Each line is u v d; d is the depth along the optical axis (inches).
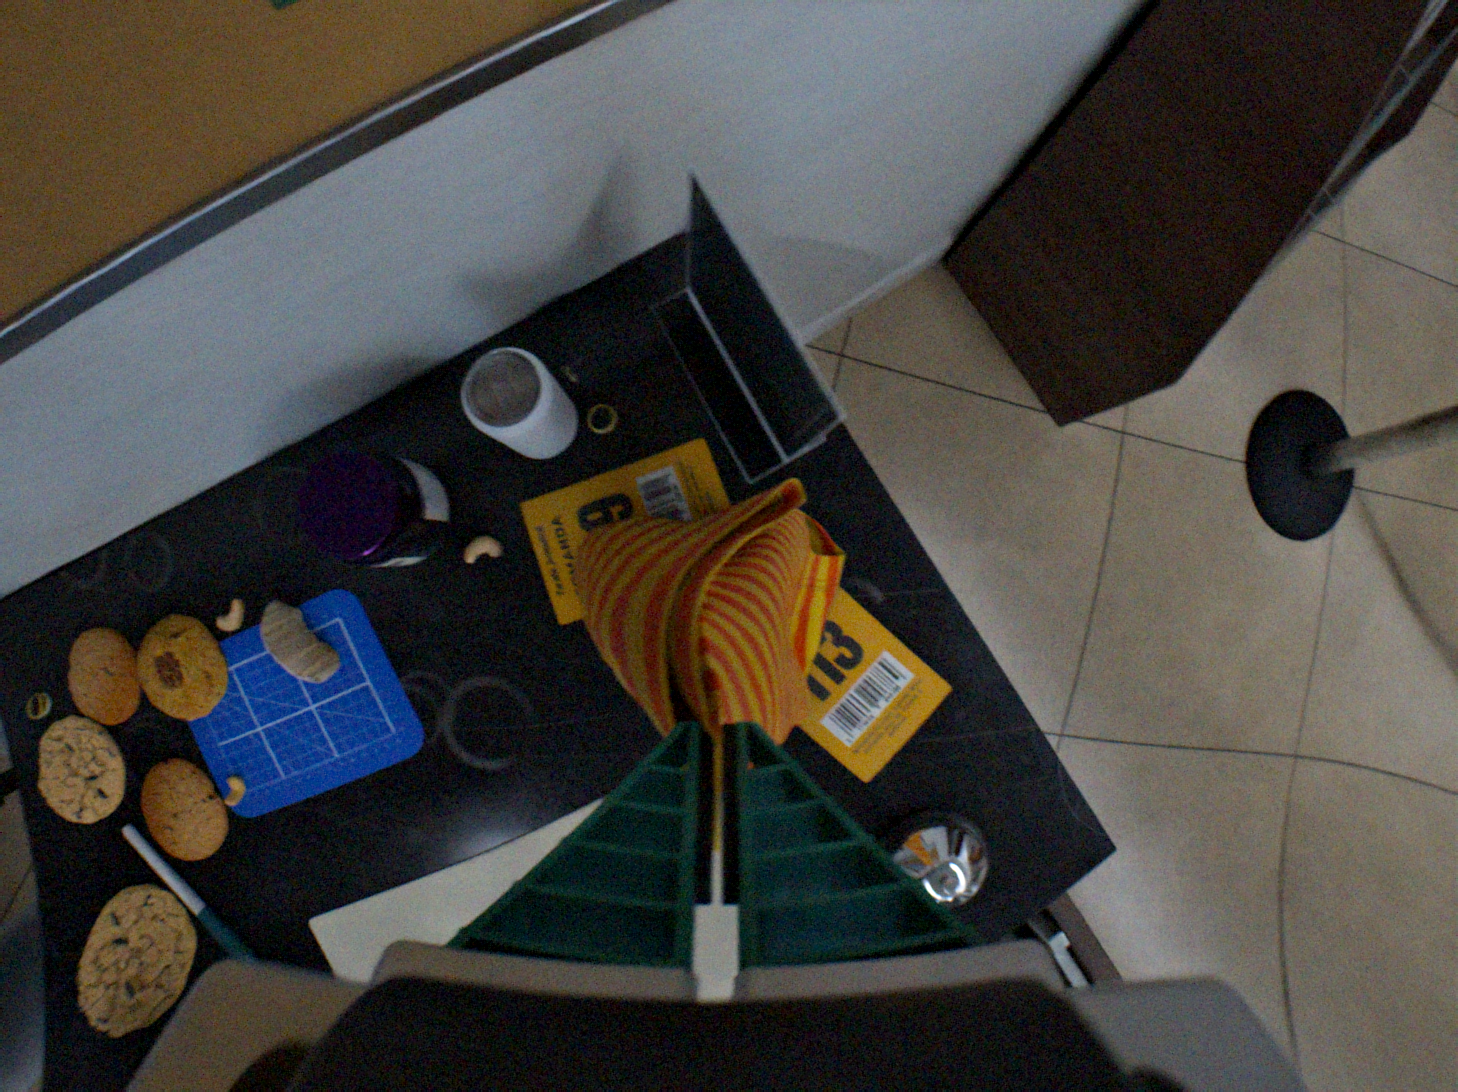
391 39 10.71
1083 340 49.41
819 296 48.72
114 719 18.00
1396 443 43.21
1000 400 58.52
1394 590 50.07
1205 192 34.16
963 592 52.73
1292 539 52.52
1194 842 43.29
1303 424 55.38
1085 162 41.56
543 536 21.20
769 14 16.87
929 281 62.32
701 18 15.58
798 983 2.01
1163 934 40.63
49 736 17.54
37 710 18.09
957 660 19.87
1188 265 37.34
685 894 2.63
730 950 16.38
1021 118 38.95
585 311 23.99
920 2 20.52
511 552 21.13
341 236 14.95
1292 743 45.76
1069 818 17.70
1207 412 57.61
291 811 17.70
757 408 22.68
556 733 19.12
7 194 8.49
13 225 8.95
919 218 45.64
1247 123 30.05
